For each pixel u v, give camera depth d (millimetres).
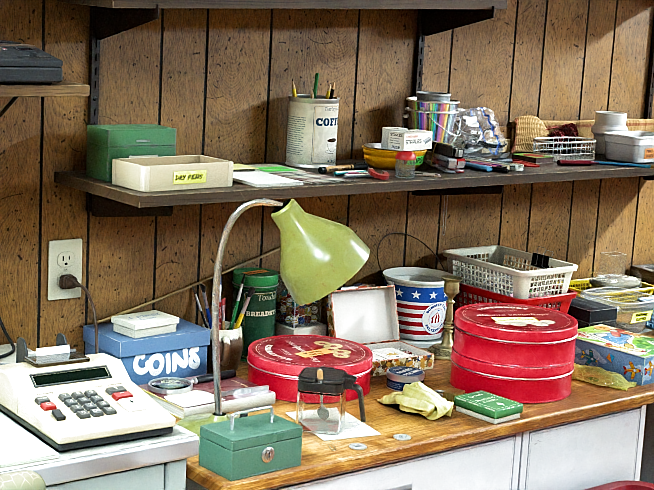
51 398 2050
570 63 3381
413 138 2804
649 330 3280
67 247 2598
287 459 2200
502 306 2807
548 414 2573
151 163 2465
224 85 2760
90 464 1952
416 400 2491
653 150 3195
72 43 2536
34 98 2508
